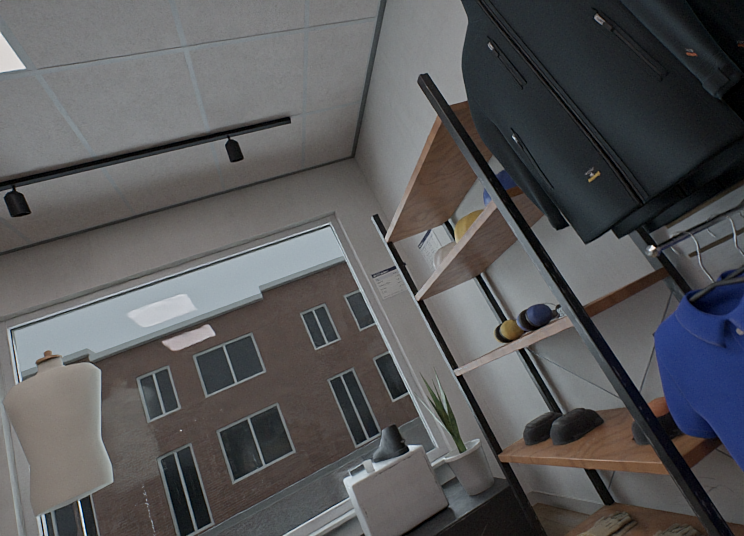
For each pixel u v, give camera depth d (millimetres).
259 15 1916
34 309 2477
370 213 3128
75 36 1650
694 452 984
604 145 897
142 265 2659
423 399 2668
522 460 1615
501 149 1185
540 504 2415
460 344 2718
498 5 1017
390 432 2087
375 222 2202
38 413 1836
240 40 1981
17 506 2062
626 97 807
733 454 863
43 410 1842
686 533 1341
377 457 2200
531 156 1094
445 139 1466
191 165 2579
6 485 2070
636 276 1363
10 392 1871
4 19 1498
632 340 1463
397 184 2775
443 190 1872
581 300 1619
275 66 2207
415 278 2961
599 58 830
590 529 1639
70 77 1781
